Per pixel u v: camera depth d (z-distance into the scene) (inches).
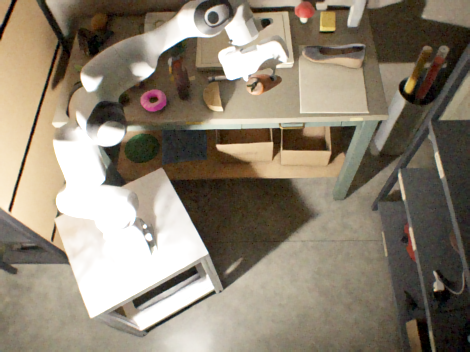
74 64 69.28
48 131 70.71
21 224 61.88
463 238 50.91
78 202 47.54
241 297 83.00
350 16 68.71
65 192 47.67
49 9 73.10
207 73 67.32
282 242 88.15
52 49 72.34
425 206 69.11
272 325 80.27
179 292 78.14
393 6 72.89
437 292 61.25
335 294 82.64
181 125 66.81
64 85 67.15
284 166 88.10
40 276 86.55
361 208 91.28
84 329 81.15
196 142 91.82
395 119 86.68
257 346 78.58
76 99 41.36
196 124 63.83
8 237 71.22
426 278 63.43
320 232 88.93
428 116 59.84
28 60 64.50
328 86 65.09
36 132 66.81
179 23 44.84
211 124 66.54
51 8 72.91
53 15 74.35
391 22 76.19
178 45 67.64
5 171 58.22
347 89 64.63
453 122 59.15
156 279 58.49
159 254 60.22
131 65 39.17
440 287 61.58
